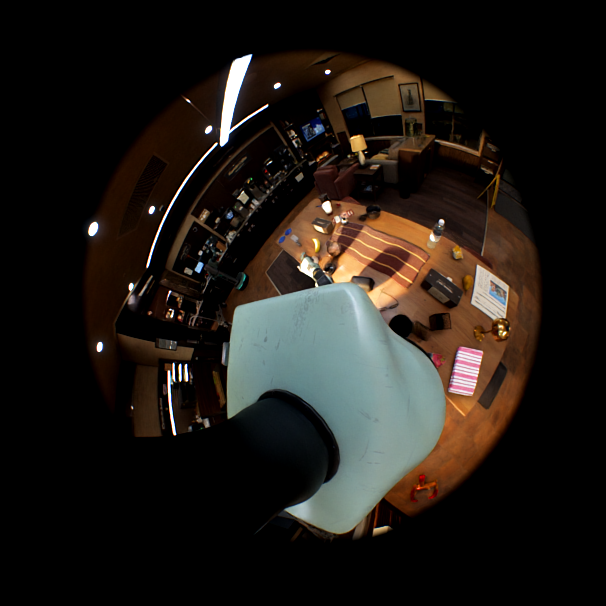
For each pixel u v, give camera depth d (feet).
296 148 7.770
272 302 0.290
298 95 3.629
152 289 4.927
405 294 1.851
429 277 1.495
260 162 7.613
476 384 0.700
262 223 10.050
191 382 5.369
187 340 5.646
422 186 4.759
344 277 2.582
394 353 0.191
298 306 0.244
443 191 3.895
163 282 6.544
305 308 0.234
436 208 4.080
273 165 8.435
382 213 2.554
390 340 0.220
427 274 1.544
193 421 3.911
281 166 8.170
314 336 0.206
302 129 6.411
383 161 4.585
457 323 1.218
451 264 1.466
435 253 1.687
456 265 1.402
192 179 5.084
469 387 0.754
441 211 3.894
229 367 0.308
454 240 3.357
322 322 0.207
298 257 3.540
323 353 0.188
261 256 10.862
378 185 5.906
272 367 0.229
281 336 0.242
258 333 0.281
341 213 3.261
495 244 1.878
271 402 0.168
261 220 9.816
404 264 1.986
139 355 3.051
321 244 3.240
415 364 0.187
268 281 8.928
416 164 3.370
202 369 2.738
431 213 4.216
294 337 0.225
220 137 1.374
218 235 9.506
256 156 7.036
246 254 10.834
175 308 8.305
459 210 3.249
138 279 3.901
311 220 3.860
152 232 3.770
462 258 1.304
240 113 2.624
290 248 3.897
